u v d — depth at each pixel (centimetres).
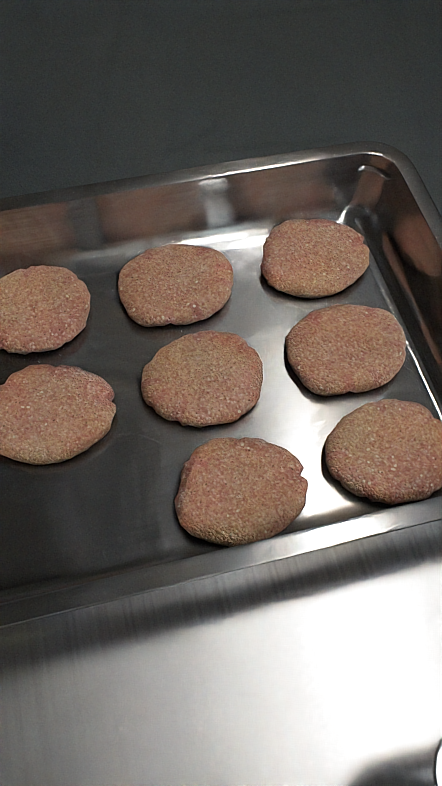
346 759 45.7
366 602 50.5
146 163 191.1
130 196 60.0
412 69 213.4
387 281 63.4
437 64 214.9
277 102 204.4
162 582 44.1
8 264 61.5
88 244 62.2
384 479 52.7
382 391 58.2
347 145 62.9
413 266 61.2
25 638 48.5
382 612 50.2
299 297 62.4
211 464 52.6
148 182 59.9
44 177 187.4
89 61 209.9
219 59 212.4
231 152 194.2
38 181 186.7
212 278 60.7
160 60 211.3
